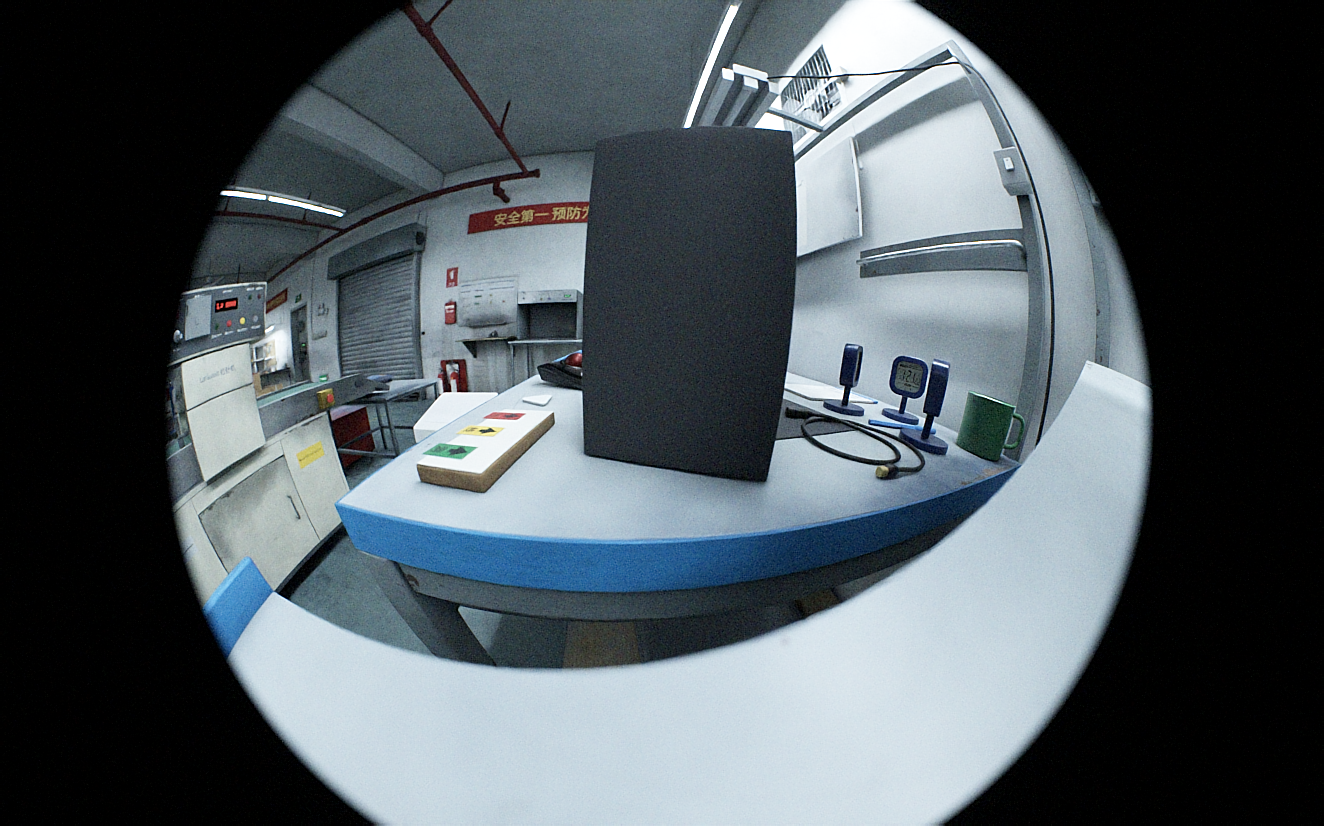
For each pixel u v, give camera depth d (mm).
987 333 285
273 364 2369
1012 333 226
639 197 149
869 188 494
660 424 193
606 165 145
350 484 1190
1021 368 217
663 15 537
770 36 472
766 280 148
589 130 2124
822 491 177
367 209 2143
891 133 322
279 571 303
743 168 127
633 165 142
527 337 3182
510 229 2826
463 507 137
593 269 171
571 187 2741
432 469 148
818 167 620
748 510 157
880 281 561
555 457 211
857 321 677
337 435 1251
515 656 606
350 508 107
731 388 174
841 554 154
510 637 667
